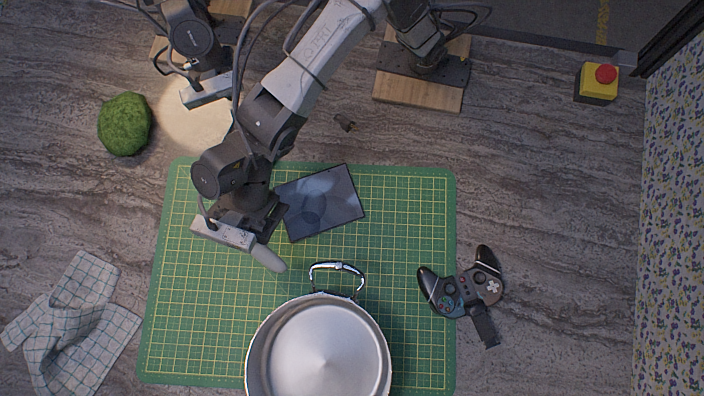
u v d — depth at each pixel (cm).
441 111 101.2
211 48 72.5
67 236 95.9
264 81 62.1
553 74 103.6
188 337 90.1
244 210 72.0
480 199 96.5
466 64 102.4
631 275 92.1
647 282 88.0
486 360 88.4
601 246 93.7
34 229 96.4
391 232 94.8
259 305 91.4
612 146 99.1
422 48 85.4
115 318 90.9
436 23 78.6
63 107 103.4
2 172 99.7
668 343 78.5
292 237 94.4
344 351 88.8
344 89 103.5
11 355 90.0
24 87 104.8
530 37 106.4
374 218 95.6
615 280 91.9
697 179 79.2
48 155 100.5
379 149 99.7
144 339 90.1
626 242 93.8
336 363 88.2
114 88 104.4
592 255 93.2
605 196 96.3
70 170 99.6
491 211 95.8
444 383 87.3
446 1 212.8
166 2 63.6
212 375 88.3
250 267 93.4
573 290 91.5
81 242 95.5
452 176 97.6
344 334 89.6
